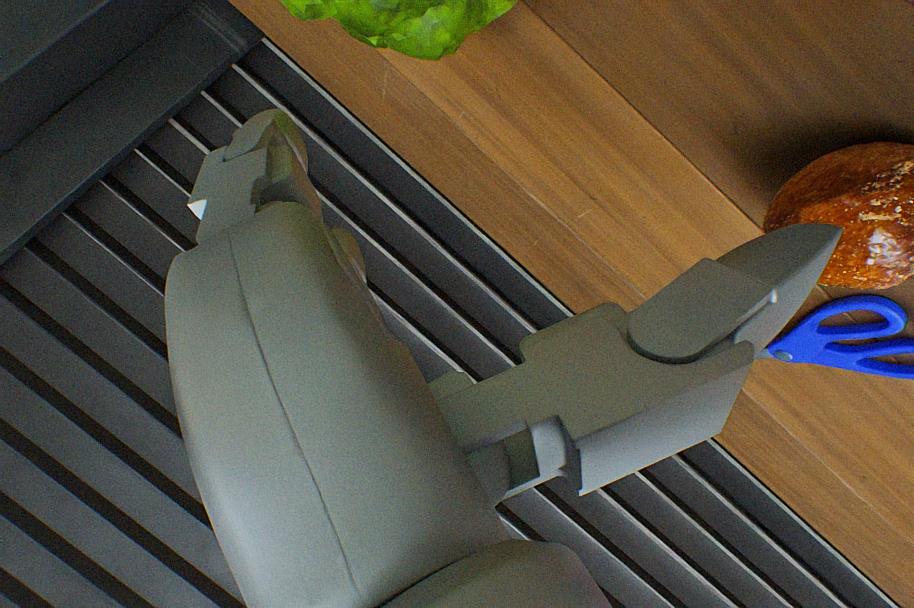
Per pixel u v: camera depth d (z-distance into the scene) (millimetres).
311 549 52
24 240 553
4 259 548
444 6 187
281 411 58
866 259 180
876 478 416
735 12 197
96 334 578
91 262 587
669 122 264
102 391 571
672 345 75
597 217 386
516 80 321
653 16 222
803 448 465
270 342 63
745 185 263
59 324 570
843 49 182
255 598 53
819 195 187
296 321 65
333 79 521
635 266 407
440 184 552
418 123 468
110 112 581
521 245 535
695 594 706
